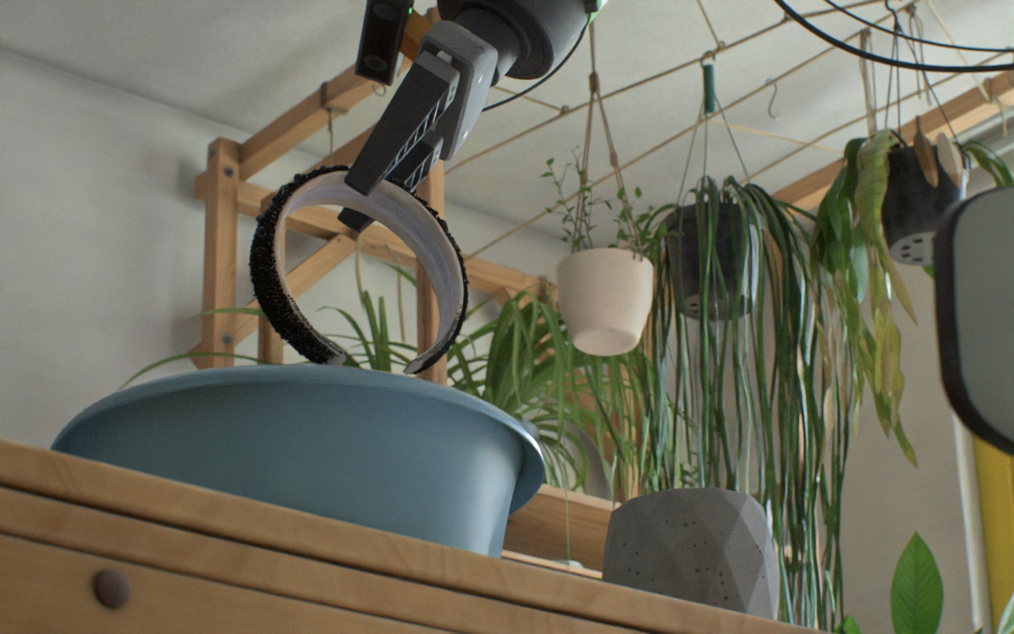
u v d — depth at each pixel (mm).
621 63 4128
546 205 4634
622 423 3697
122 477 1096
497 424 1403
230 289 4001
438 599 1200
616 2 3939
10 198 3927
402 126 1539
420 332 3588
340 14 3952
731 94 4238
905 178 3093
